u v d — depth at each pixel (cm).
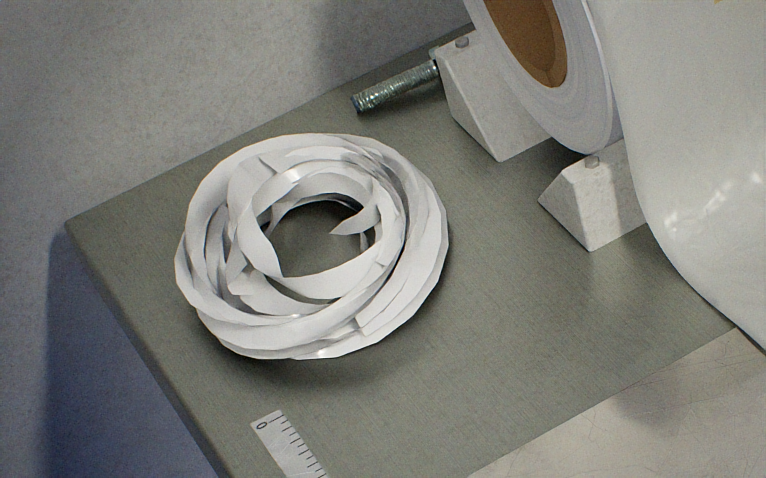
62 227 111.5
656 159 94.9
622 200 97.2
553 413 90.5
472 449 89.9
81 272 113.8
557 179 96.8
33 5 103.2
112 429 121.2
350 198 104.5
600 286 96.1
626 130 92.9
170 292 102.4
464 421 91.3
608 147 96.5
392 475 89.7
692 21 91.6
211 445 93.6
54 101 106.9
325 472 90.7
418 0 114.9
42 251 111.7
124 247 105.9
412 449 90.7
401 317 96.9
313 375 95.6
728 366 90.1
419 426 91.7
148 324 100.9
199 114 111.8
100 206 109.0
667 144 94.7
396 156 103.1
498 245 99.9
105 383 119.0
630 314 94.3
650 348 92.3
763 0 93.0
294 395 94.9
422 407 92.5
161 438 123.5
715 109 95.0
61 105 107.2
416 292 97.0
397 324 96.8
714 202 96.8
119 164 111.0
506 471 88.1
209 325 97.8
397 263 96.3
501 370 93.3
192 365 97.9
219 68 110.8
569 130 99.2
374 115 110.0
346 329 96.2
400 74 109.9
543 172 103.4
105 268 104.9
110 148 110.2
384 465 90.3
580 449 88.2
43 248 111.6
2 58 104.0
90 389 118.7
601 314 94.7
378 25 114.5
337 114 110.8
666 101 93.2
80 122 108.4
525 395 91.7
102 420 120.4
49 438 119.2
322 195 105.0
